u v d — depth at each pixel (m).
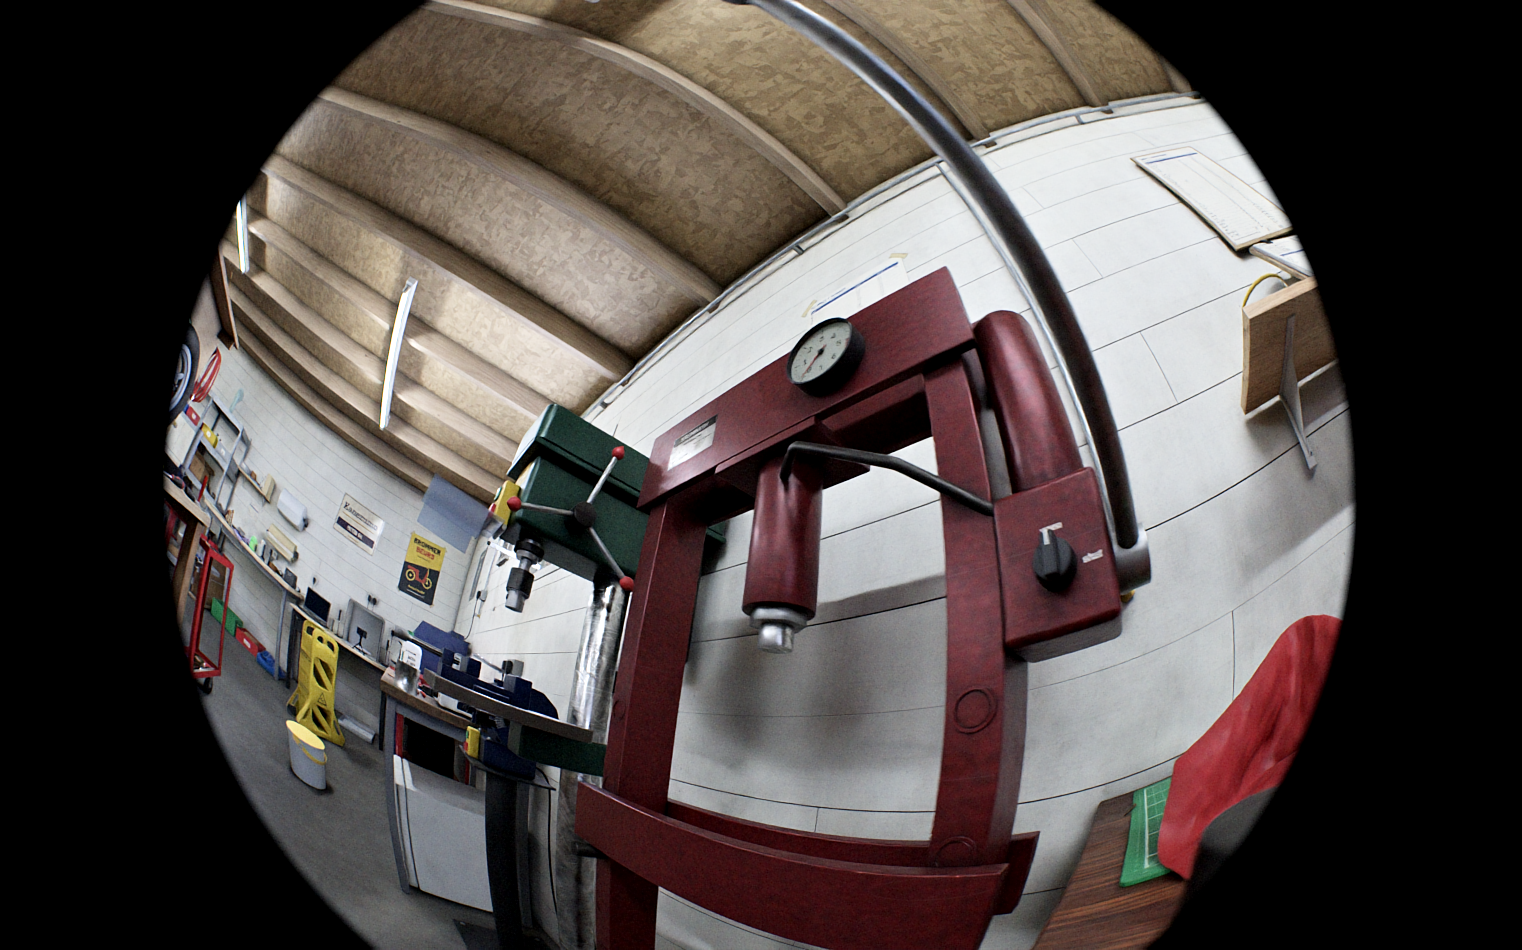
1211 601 0.266
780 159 1.109
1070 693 0.383
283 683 1.355
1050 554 0.208
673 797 0.735
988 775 0.199
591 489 0.781
